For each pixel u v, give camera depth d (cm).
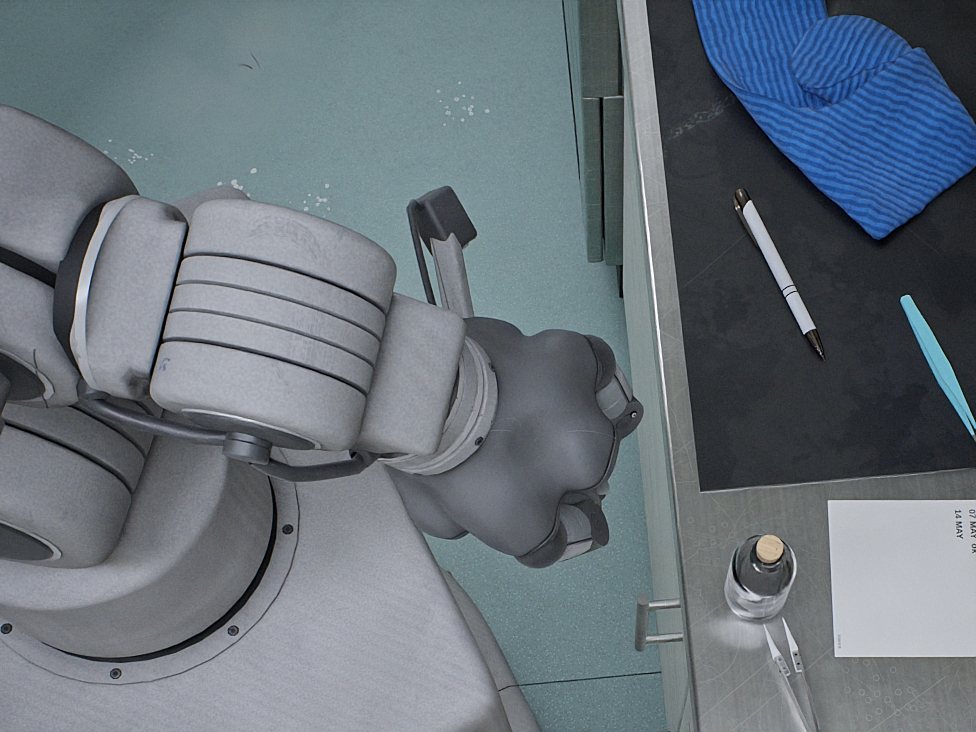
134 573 73.9
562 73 215.1
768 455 103.1
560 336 65.2
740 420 103.8
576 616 192.6
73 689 83.9
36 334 52.1
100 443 66.4
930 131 108.4
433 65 214.9
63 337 52.7
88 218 52.8
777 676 99.1
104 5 215.9
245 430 53.0
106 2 216.0
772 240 107.8
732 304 106.3
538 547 65.6
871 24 112.0
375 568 86.4
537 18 217.5
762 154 109.7
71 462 65.3
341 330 52.6
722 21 112.1
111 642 80.1
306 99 212.8
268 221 51.7
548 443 63.6
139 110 211.5
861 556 101.5
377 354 55.3
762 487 102.8
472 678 84.7
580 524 68.5
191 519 75.0
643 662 191.2
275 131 211.2
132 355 52.9
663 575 158.7
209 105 212.0
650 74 111.7
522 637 191.7
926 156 108.8
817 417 104.0
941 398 104.6
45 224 52.0
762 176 109.2
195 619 81.6
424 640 85.2
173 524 74.7
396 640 85.3
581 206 209.3
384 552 86.7
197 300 51.9
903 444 103.6
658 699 189.8
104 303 52.5
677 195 108.6
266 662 84.7
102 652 81.7
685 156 109.5
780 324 105.9
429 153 210.9
